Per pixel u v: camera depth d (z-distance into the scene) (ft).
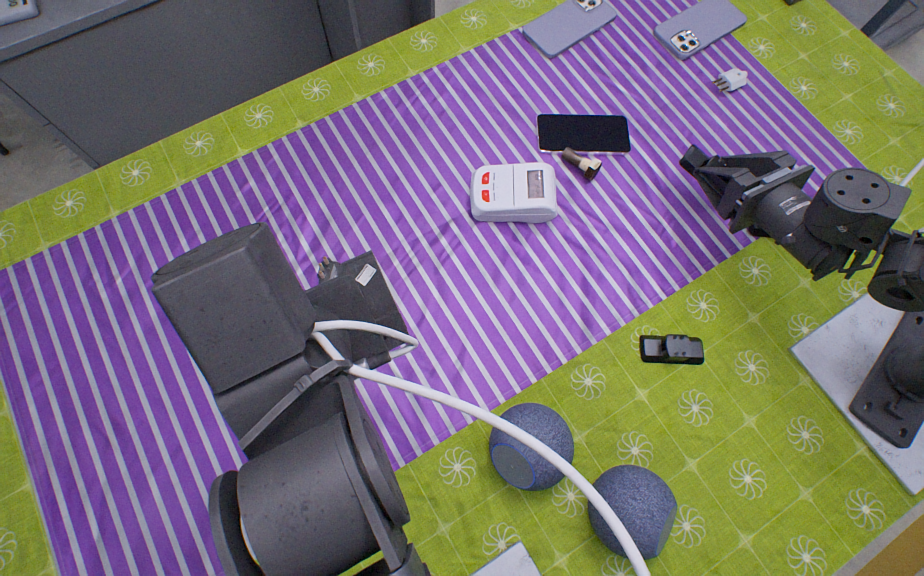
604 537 1.855
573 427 2.175
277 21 4.002
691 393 2.237
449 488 2.079
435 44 2.884
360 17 3.822
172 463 2.082
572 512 2.059
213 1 3.581
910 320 2.316
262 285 0.746
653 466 2.127
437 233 2.471
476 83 2.791
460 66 2.829
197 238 2.432
